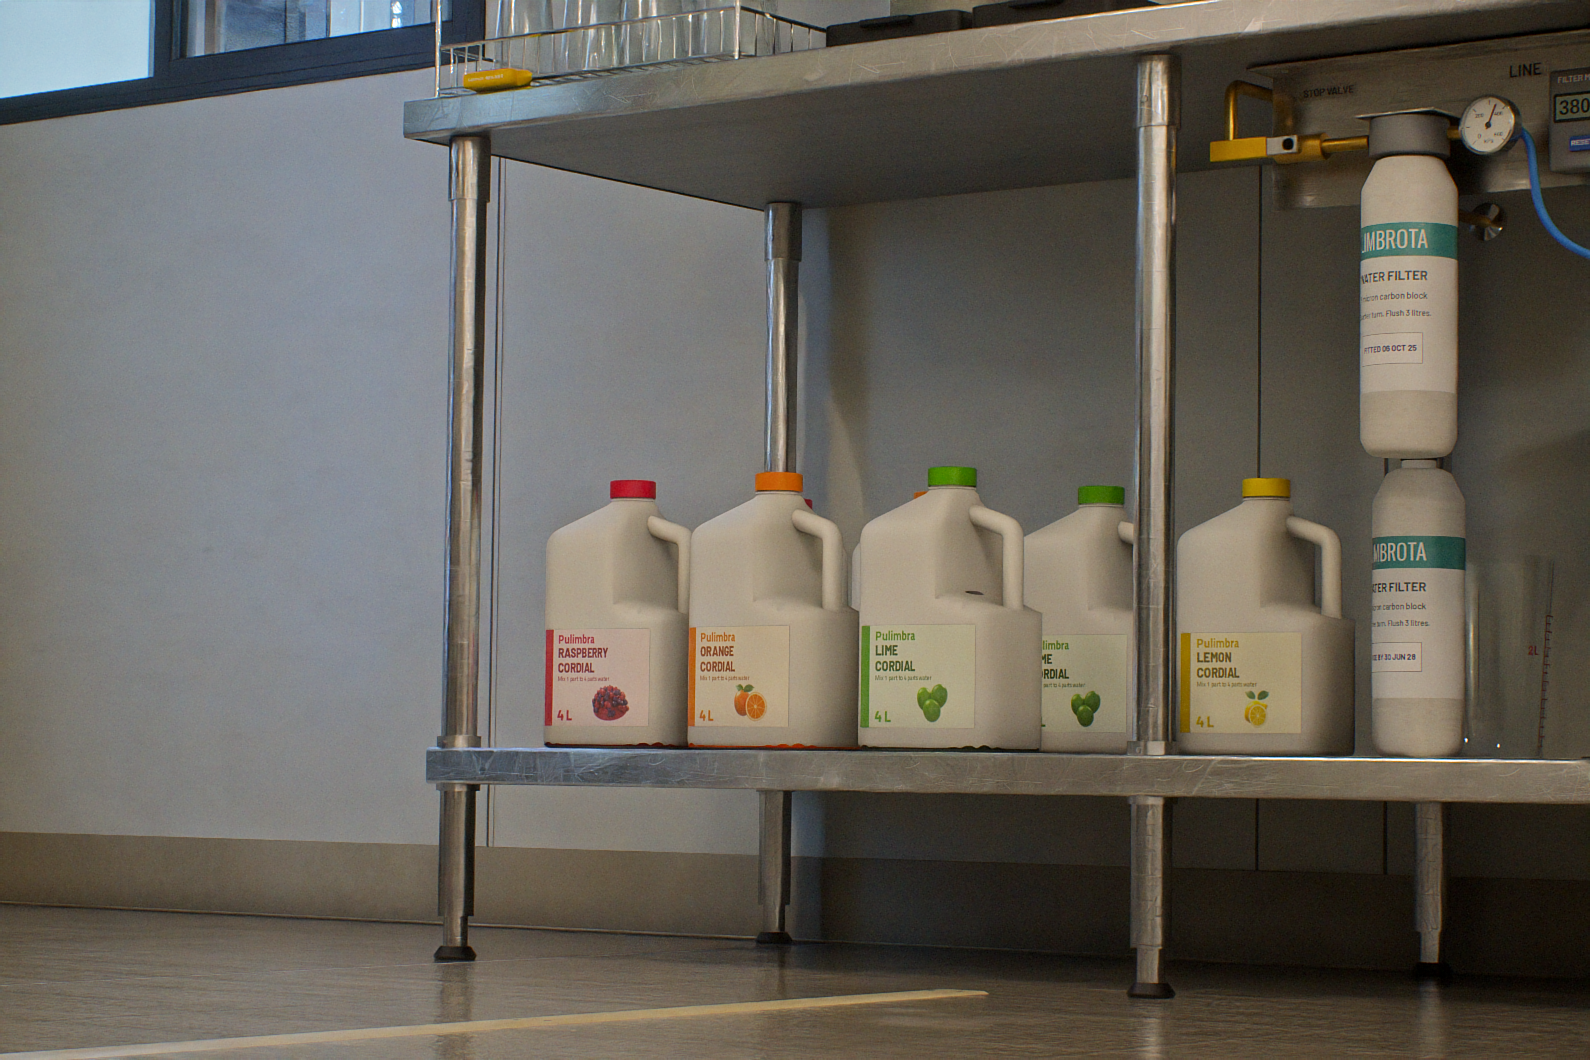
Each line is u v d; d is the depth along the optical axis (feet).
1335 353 13.280
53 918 15.758
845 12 14.662
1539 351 12.817
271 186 16.479
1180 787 11.170
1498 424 12.893
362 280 16.120
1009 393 14.100
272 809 16.254
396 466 15.938
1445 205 11.084
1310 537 12.504
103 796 16.885
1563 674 12.695
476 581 12.990
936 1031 9.700
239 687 16.416
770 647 12.361
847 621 12.485
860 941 14.352
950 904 14.115
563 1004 10.587
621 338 15.242
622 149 13.315
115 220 17.058
